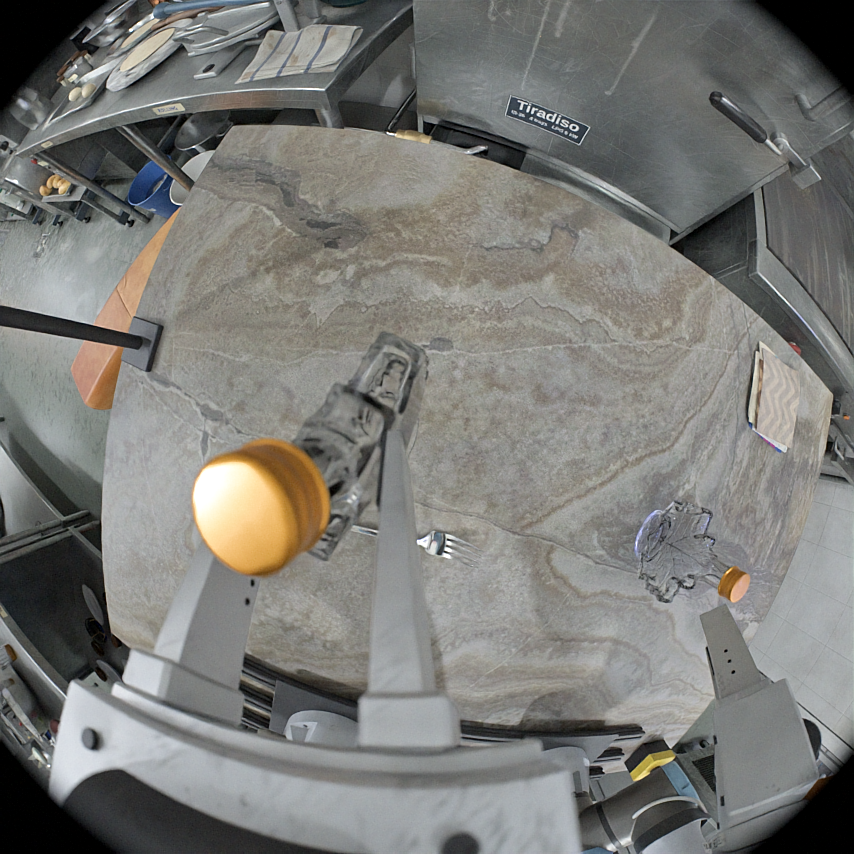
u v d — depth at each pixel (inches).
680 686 14.23
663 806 6.07
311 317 12.86
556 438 13.22
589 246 12.82
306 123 35.30
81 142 21.16
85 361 30.77
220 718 2.23
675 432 13.29
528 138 16.38
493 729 13.87
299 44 10.53
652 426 13.26
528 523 13.39
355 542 13.34
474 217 12.71
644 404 13.20
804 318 12.53
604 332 13.03
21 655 13.46
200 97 11.53
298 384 12.99
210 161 12.25
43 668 13.99
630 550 13.54
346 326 12.90
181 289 12.66
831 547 29.37
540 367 13.07
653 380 13.15
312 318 12.86
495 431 13.18
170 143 40.03
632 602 13.71
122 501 13.14
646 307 12.98
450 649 13.67
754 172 9.24
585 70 9.45
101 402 33.20
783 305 12.96
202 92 11.30
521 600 13.57
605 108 11.40
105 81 9.86
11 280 42.47
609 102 10.86
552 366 13.08
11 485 37.29
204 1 6.28
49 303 43.77
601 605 13.67
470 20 8.39
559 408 13.16
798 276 12.30
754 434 13.38
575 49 8.37
